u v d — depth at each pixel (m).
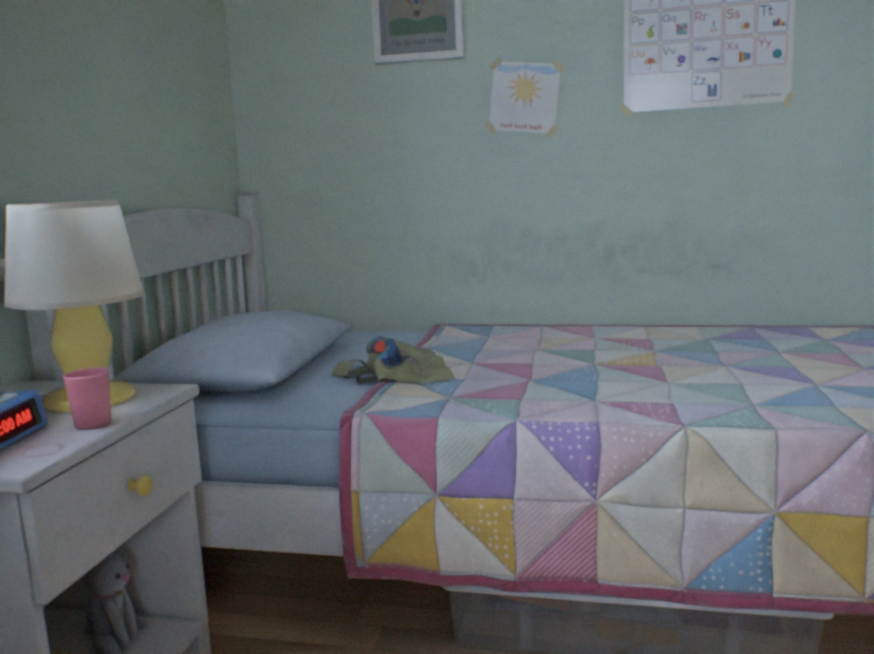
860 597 1.284
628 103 2.183
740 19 2.082
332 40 2.315
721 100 2.133
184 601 1.476
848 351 1.847
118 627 1.372
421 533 1.426
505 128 2.266
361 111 2.342
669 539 1.333
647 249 2.256
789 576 1.301
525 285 2.351
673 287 2.264
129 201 1.871
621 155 2.217
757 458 1.293
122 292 1.244
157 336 1.997
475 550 1.409
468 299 2.396
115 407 1.269
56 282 1.181
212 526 1.527
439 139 2.312
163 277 2.024
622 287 2.293
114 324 1.814
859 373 1.648
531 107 2.239
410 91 2.300
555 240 2.305
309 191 2.428
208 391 1.697
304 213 2.446
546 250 2.316
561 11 2.169
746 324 2.244
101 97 1.761
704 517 1.313
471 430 1.393
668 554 1.338
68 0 1.647
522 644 1.553
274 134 2.412
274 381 1.603
